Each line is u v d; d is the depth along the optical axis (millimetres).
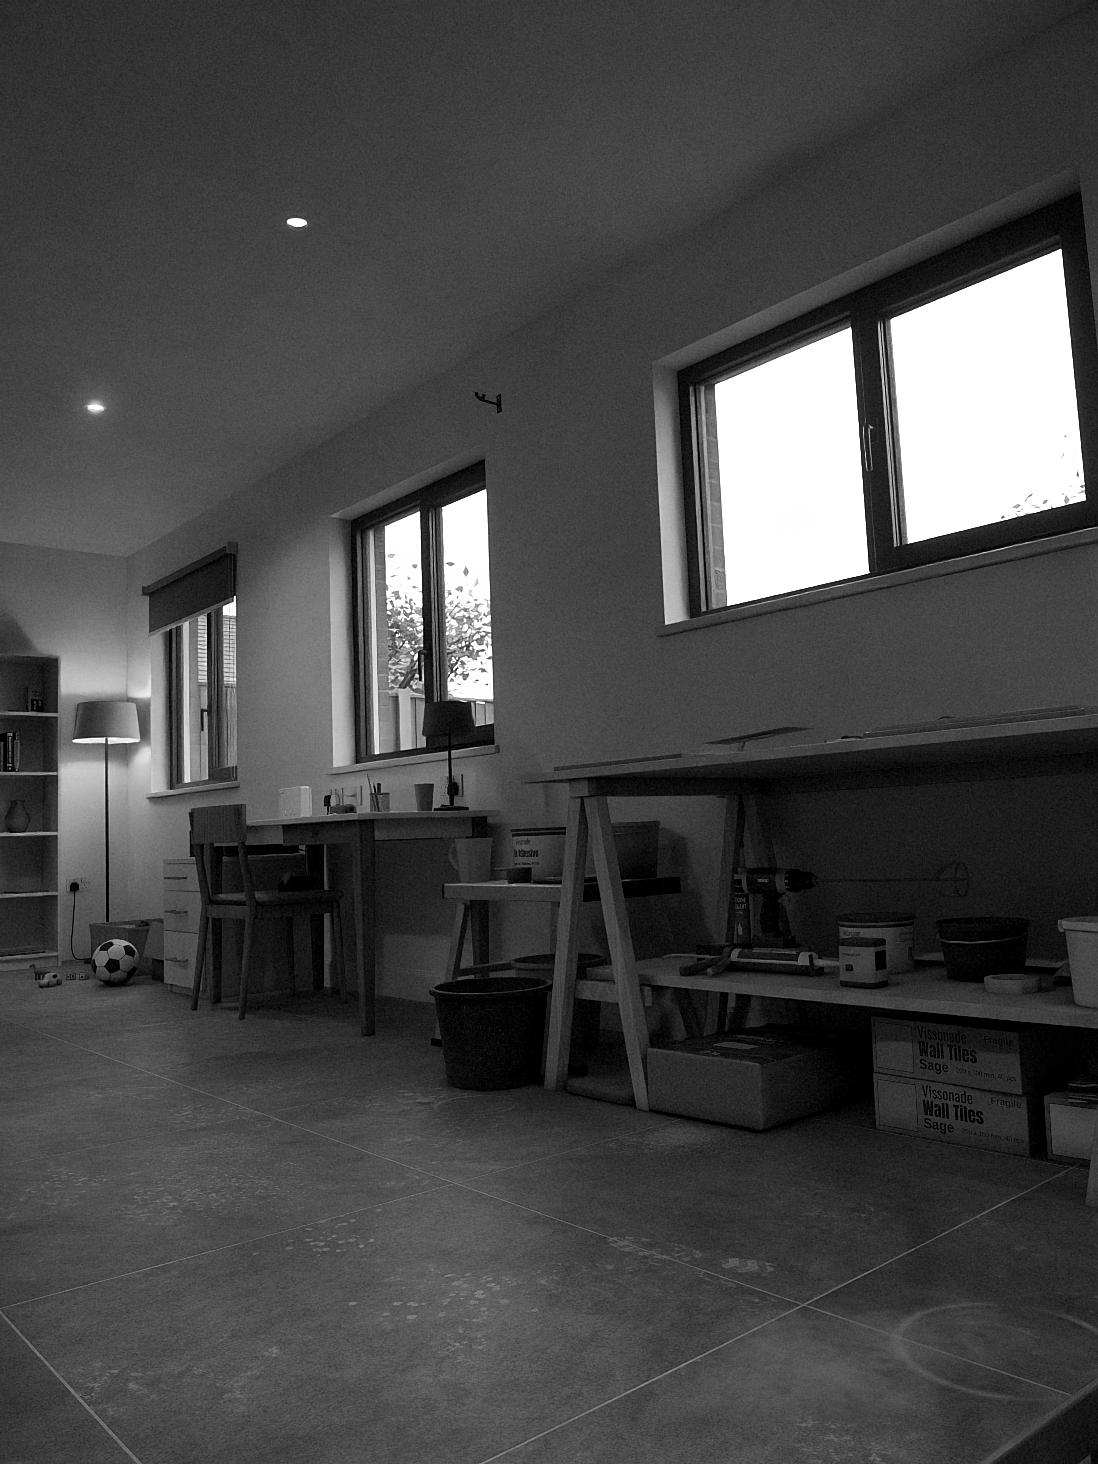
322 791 5162
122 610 7134
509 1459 1143
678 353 3568
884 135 2986
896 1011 2389
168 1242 1821
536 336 4085
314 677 5253
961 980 2344
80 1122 2656
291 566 5465
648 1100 2559
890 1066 2314
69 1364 1388
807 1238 1733
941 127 2856
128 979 5364
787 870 2777
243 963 4210
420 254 3604
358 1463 1145
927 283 2981
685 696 3473
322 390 4665
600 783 2773
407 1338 1437
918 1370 1293
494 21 2566
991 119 2751
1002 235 2844
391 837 3865
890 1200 1890
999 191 2730
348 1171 2189
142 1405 1279
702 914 3391
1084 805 2532
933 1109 2236
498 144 3038
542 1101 2711
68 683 6869
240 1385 1322
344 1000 4481
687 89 2836
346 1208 1966
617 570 3722
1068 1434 743
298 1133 2492
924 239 2910
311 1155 2311
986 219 2819
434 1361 1370
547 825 3950
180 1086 3028
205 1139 2466
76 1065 3374
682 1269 1632
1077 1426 751
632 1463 1127
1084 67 2574
